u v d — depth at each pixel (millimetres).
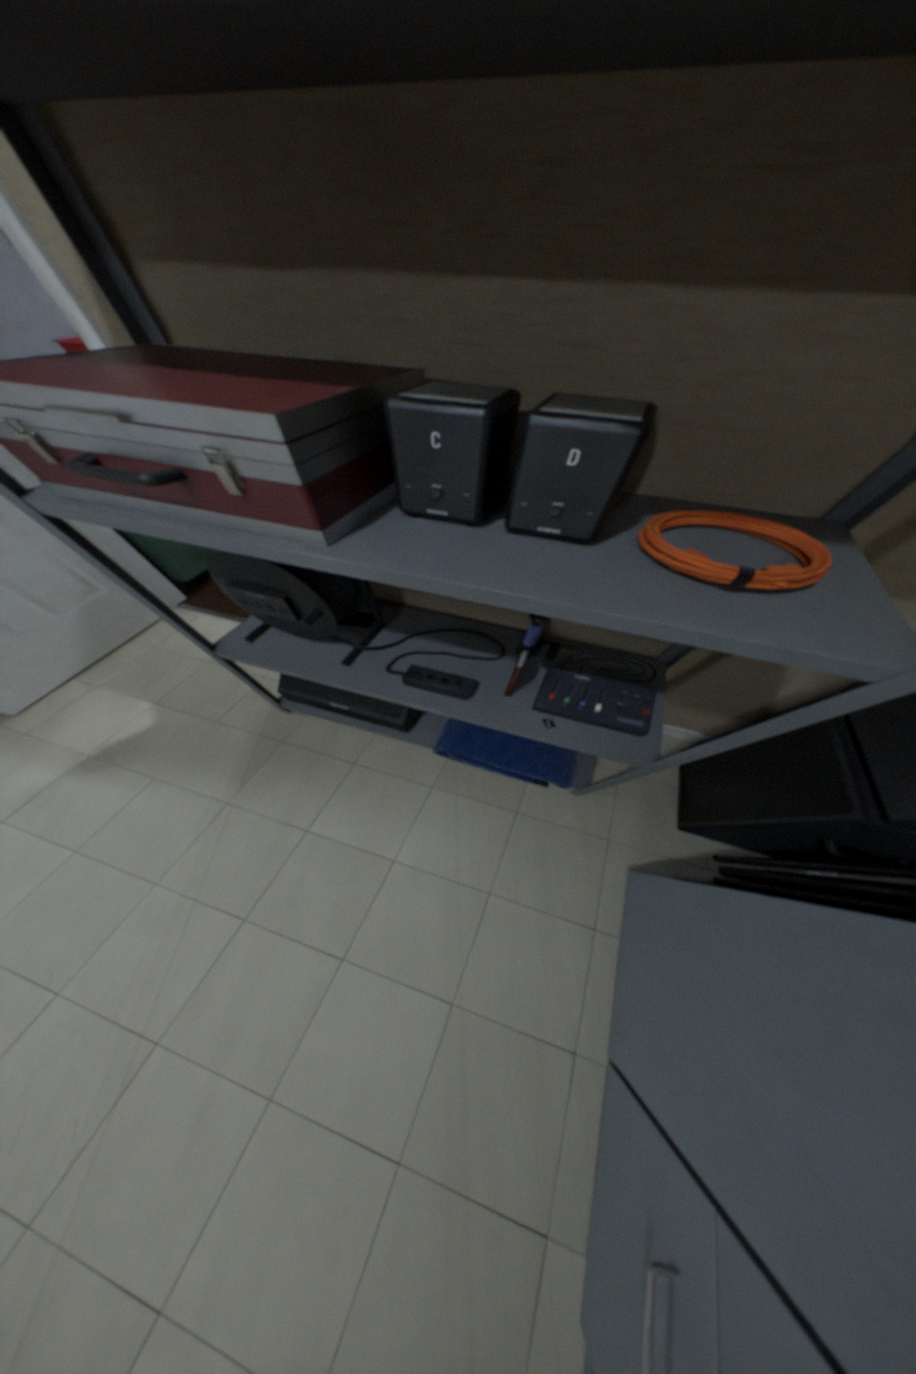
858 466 451
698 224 327
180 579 1671
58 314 1253
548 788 1146
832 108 266
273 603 713
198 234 435
